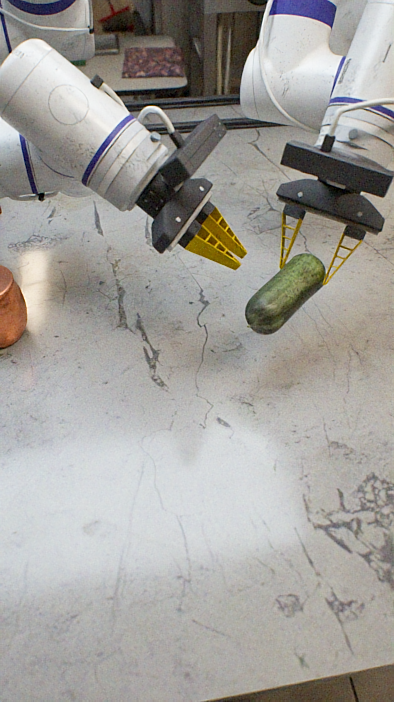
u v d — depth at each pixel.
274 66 0.753
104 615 0.525
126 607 0.530
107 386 0.725
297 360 0.759
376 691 1.236
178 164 0.553
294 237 0.704
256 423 0.683
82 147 0.598
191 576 0.551
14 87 0.579
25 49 0.576
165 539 0.578
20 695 0.478
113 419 0.687
